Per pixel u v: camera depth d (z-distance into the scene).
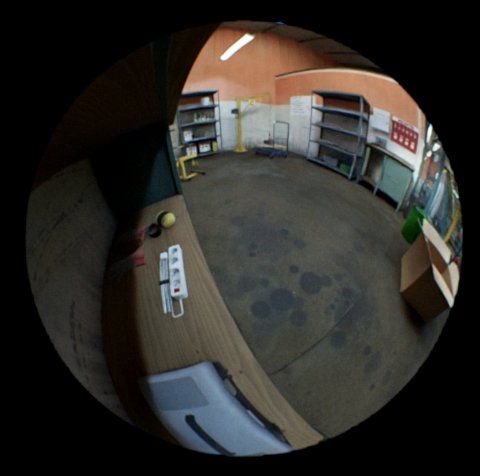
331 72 0.827
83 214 0.414
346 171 1.992
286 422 0.107
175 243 0.664
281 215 1.105
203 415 0.086
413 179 0.855
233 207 1.203
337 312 0.532
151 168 0.813
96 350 0.179
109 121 0.172
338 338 0.432
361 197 1.465
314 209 1.175
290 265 0.766
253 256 0.822
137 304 0.417
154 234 0.674
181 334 0.360
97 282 0.437
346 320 0.488
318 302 0.590
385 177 1.242
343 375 0.276
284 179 1.687
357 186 1.782
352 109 1.247
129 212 0.913
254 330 0.523
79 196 0.366
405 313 0.354
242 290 0.671
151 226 0.726
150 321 0.376
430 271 0.222
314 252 0.823
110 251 0.623
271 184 1.554
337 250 0.822
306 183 1.622
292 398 0.256
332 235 0.927
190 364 0.285
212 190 1.477
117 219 0.894
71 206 0.294
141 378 0.123
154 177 0.873
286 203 1.240
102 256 0.565
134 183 0.802
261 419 0.112
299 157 2.904
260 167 2.075
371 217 1.117
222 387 0.158
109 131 0.261
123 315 0.366
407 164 0.712
